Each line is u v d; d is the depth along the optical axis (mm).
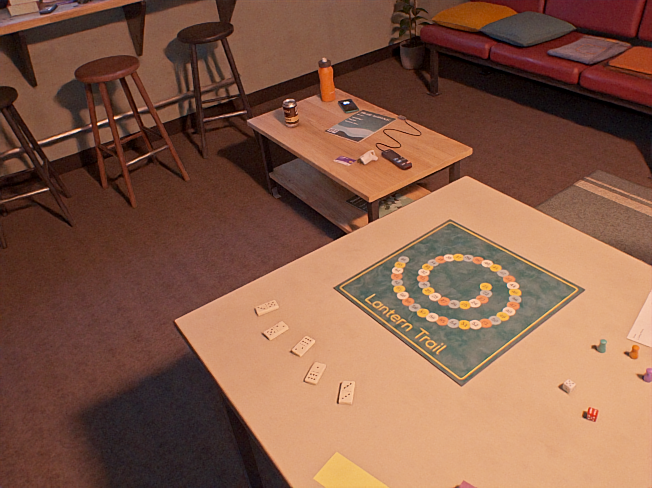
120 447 1906
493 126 3477
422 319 1190
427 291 1257
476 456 933
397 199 2671
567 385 1006
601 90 2848
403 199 2666
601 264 1273
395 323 1189
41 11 2763
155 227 2968
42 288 2651
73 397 2102
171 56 3634
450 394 1036
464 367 1078
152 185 3334
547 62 3046
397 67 4443
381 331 1180
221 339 1210
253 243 2762
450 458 935
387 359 1118
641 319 1130
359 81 4293
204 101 3660
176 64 3675
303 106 2939
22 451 1935
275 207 3001
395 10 4454
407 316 1202
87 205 3226
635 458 902
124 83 3132
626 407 977
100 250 2852
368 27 4382
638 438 929
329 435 994
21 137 2785
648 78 2702
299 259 1403
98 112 3534
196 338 1220
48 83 3305
